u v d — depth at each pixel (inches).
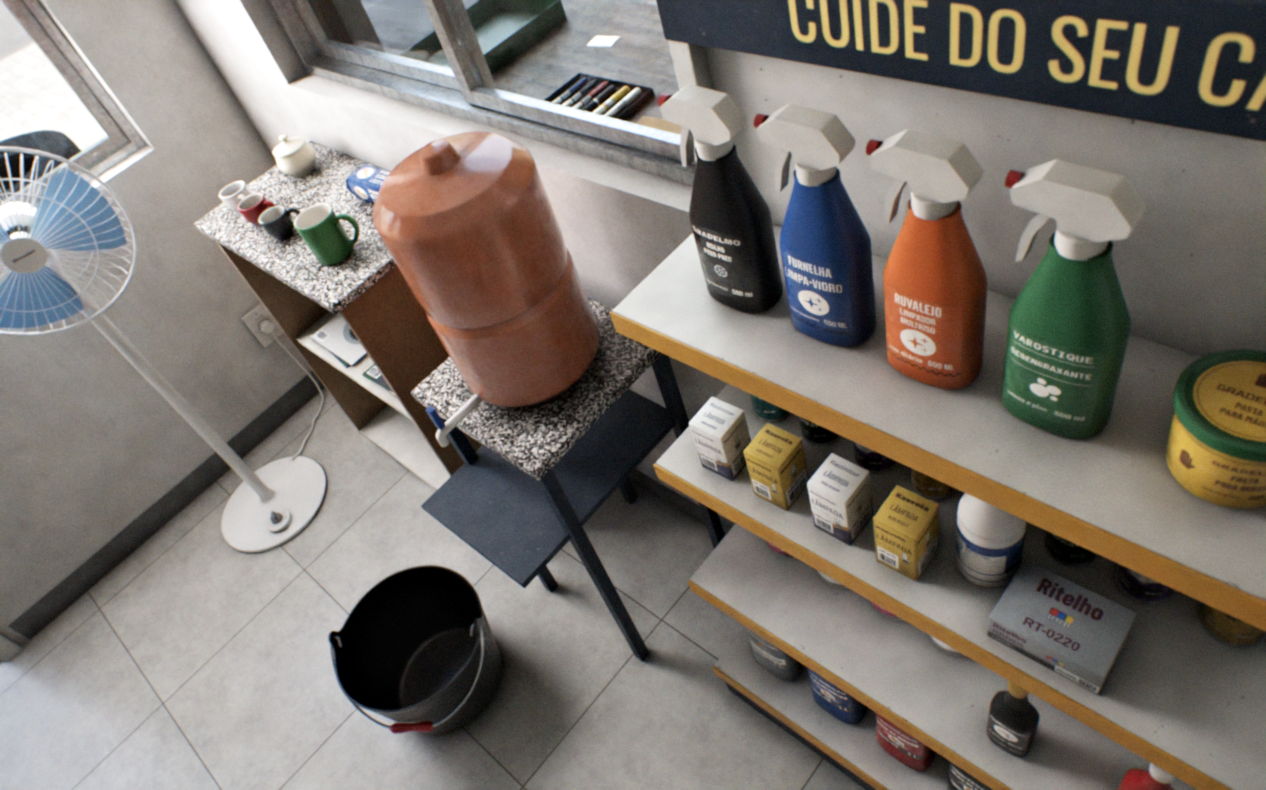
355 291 63.34
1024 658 36.78
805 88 35.33
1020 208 32.21
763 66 36.05
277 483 97.80
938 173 26.97
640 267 56.25
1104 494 28.65
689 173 49.19
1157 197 28.27
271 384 103.70
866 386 34.32
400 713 67.01
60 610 94.70
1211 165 26.40
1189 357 31.33
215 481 102.85
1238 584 25.65
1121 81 25.31
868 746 59.01
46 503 89.51
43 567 91.70
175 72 83.49
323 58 75.55
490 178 46.18
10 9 74.56
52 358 84.85
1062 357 27.74
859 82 33.27
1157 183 27.94
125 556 97.95
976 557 37.67
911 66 29.81
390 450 94.32
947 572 40.27
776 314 38.33
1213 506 27.42
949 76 29.07
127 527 96.86
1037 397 29.76
